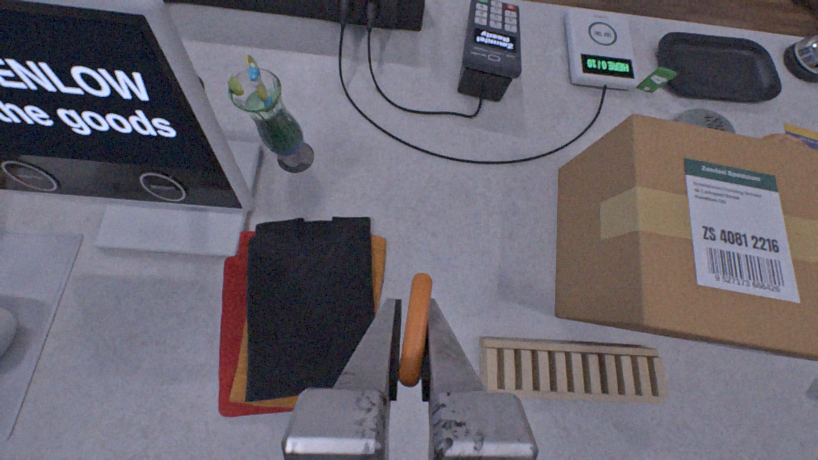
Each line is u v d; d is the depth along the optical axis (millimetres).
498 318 380
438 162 432
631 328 327
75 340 334
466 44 418
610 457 348
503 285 392
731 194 293
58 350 330
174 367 335
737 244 279
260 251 345
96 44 178
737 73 521
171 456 313
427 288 81
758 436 368
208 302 356
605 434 354
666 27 544
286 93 441
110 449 311
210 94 430
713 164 301
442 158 434
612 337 385
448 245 400
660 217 280
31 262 350
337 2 446
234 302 337
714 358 389
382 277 381
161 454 313
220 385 316
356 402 54
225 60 447
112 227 358
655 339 389
